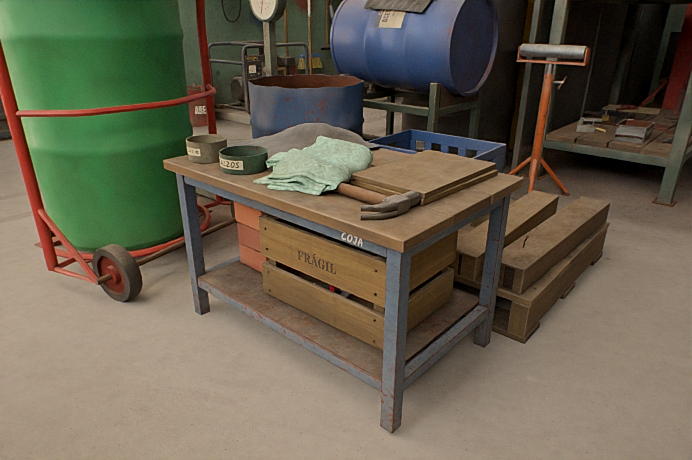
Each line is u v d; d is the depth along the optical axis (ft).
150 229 5.115
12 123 4.128
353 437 3.112
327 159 3.508
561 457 2.981
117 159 4.691
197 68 12.271
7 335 4.085
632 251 5.598
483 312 3.754
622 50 10.037
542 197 5.341
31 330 4.151
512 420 3.250
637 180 8.023
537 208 5.034
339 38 7.065
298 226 4.011
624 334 4.137
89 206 4.824
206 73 5.744
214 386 3.533
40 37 4.162
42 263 5.263
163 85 4.778
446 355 3.867
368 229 2.625
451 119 7.900
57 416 3.267
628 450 3.033
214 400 3.405
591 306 4.533
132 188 4.858
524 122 7.837
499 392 3.491
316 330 3.502
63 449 3.020
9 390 3.491
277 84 7.023
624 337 4.098
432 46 6.153
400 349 2.883
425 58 6.285
